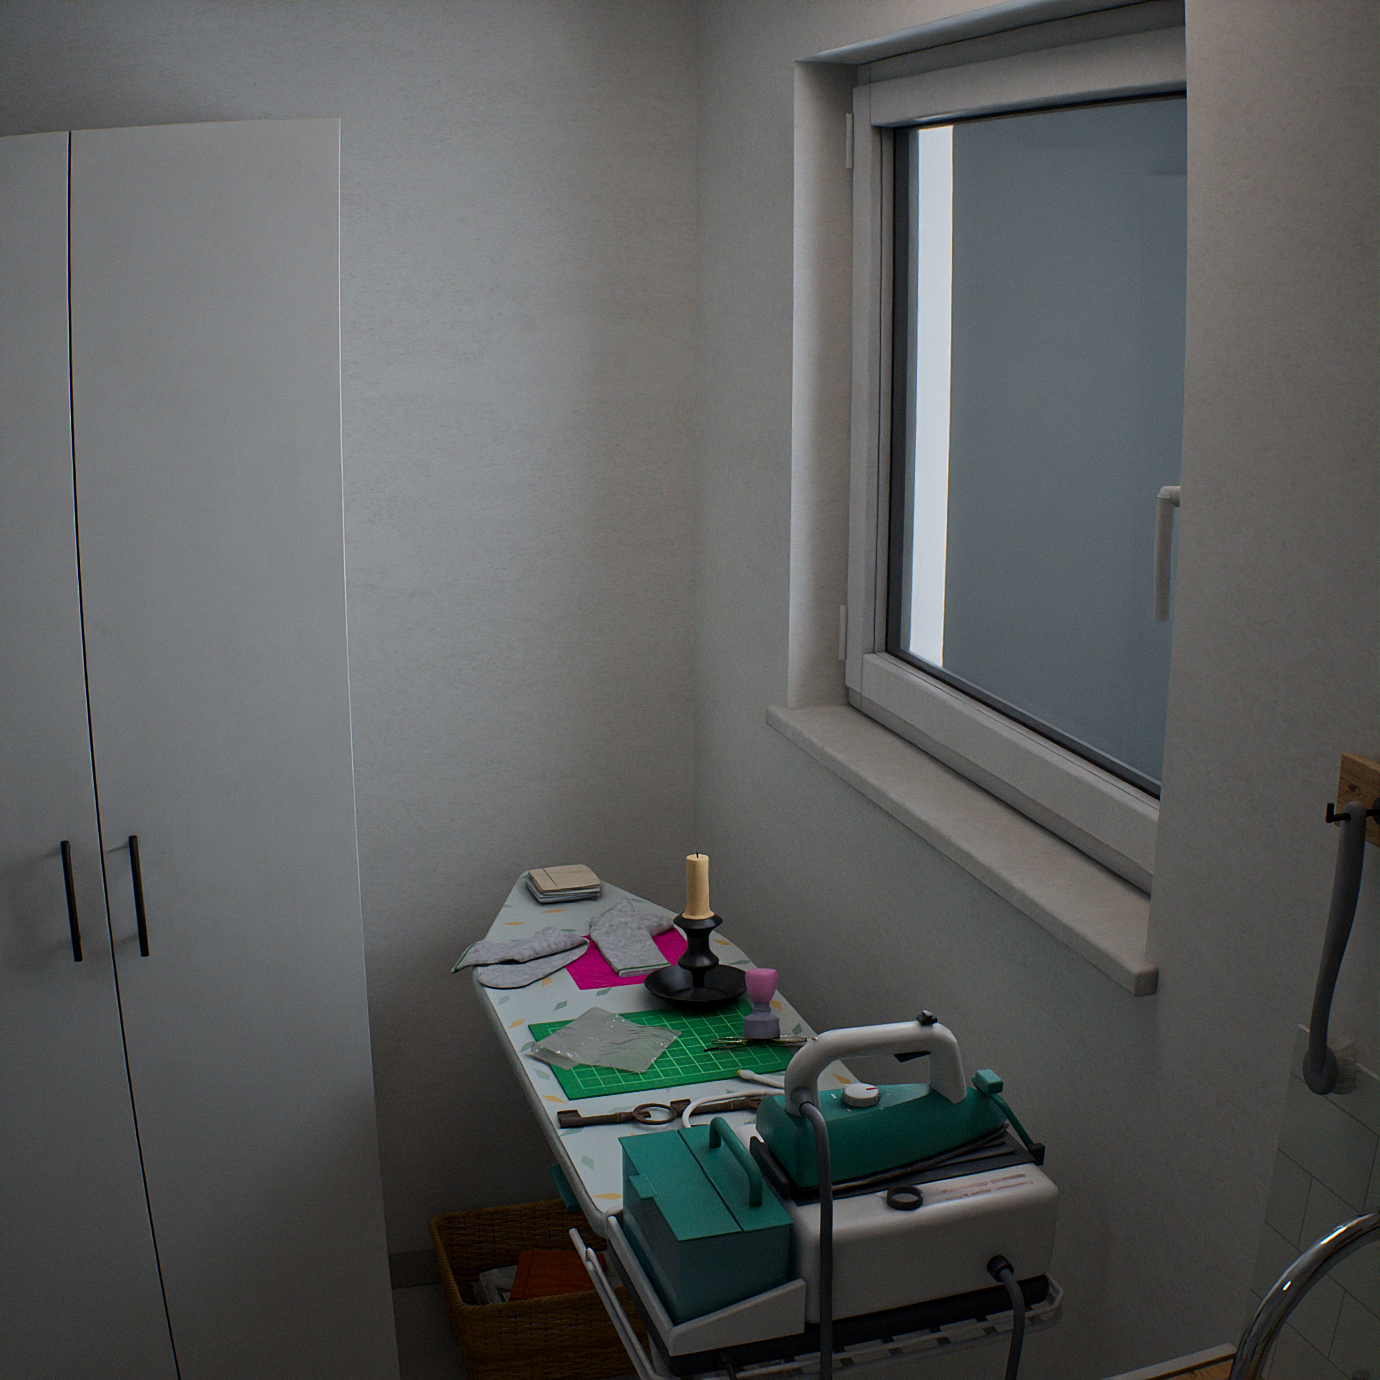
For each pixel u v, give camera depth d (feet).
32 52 7.849
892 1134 5.269
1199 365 4.781
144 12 7.972
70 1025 7.352
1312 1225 4.400
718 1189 5.201
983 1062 6.515
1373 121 3.854
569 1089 6.744
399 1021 9.773
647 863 9.981
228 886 7.421
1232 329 4.596
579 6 8.632
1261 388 4.496
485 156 8.706
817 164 7.733
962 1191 5.216
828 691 8.411
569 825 9.782
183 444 6.898
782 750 8.478
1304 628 4.414
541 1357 9.141
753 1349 5.027
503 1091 10.077
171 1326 7.861
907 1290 5.138
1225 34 4.405
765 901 8.878
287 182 6.749
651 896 10.041
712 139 8.770
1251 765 4.705
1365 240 3.967
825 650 8.353
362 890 9.515
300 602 7.214
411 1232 10.138
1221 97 4.479
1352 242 4.020
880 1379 7.697
